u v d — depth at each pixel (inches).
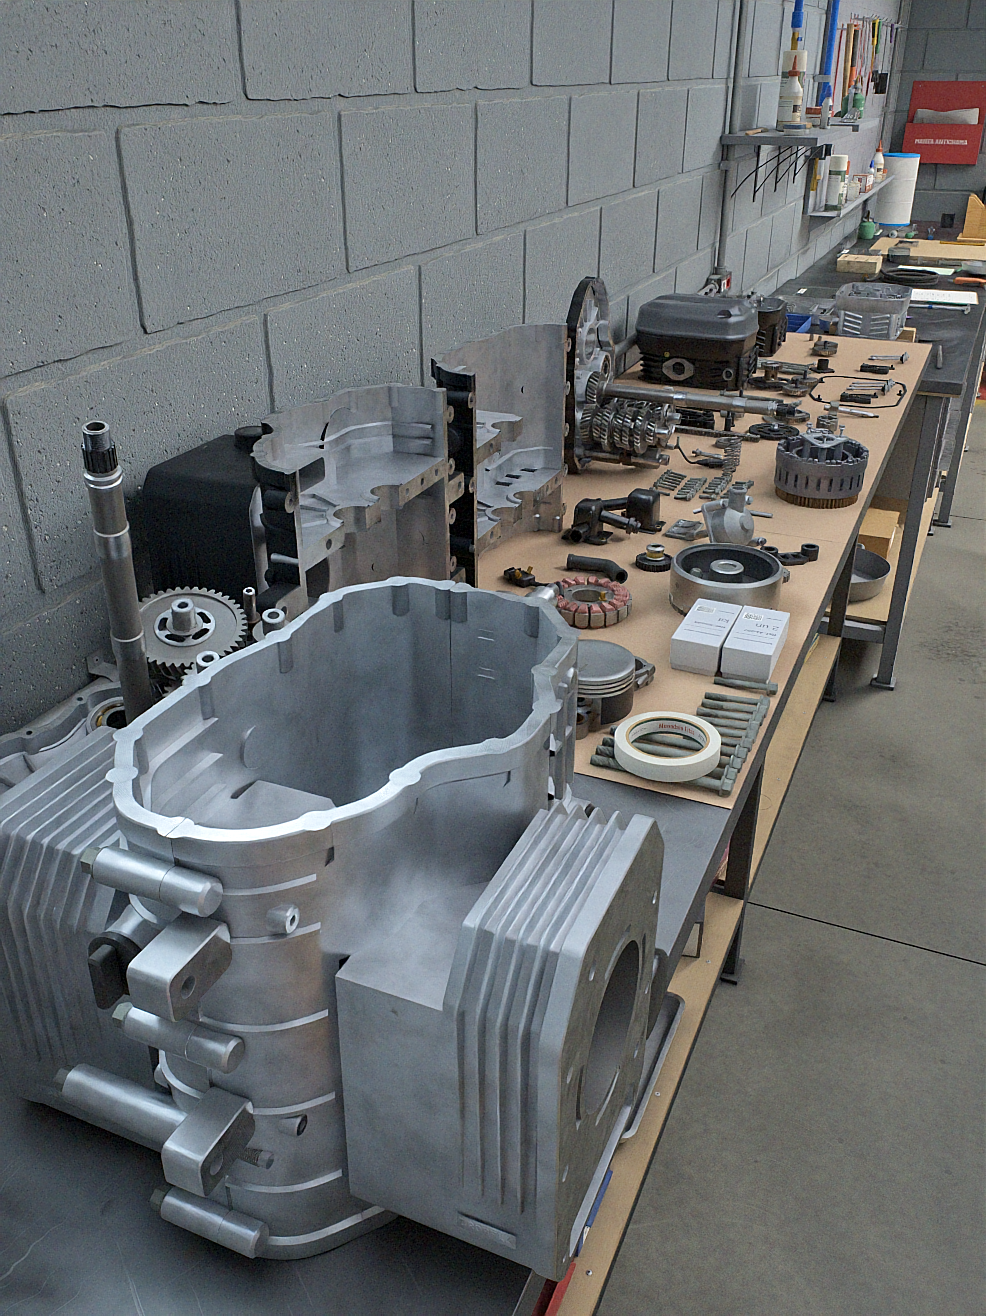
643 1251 68.86
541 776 25.44
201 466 43.88
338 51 52.14
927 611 149.18
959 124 245.24
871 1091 79.59
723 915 84.13
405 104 58.72
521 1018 20.65
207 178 45.49
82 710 39.61
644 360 97.22
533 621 29.86
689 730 45.12
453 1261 26.11
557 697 27.65
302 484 45.62
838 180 169.91
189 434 47.42
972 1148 75.43
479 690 31.90
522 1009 21.02
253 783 28.65
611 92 85.94
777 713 49.38
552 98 75.75
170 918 22.22
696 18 102.07
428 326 65.41
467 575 56.06
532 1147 22.19
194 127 44.24
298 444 47.21
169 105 42.92
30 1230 26.78
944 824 107.49
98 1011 26.40
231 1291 25.46
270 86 48.07
